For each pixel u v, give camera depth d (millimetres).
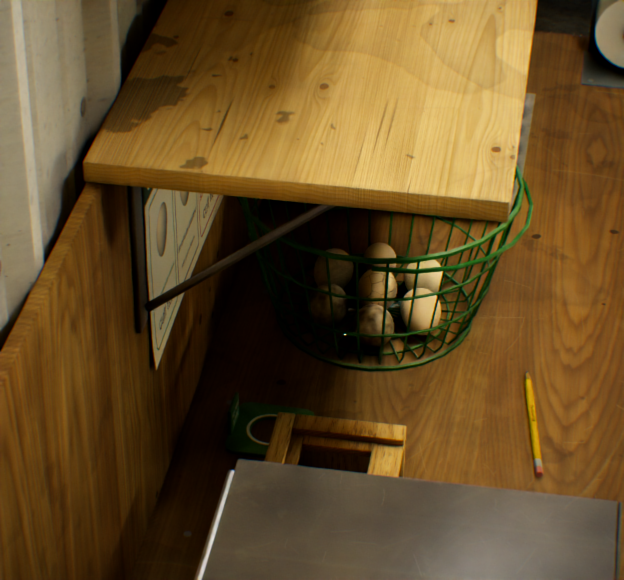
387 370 1868
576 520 1235
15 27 1157
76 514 1389
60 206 1380
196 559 1634
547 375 1865
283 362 1880
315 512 1240
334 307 1895
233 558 1202
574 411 1816
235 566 1195
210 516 1682
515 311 1959
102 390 1434
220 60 1482
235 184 1335
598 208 2135
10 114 1185
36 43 1259
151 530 1665
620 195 2160
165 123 1394
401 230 2091
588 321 1945
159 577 1614
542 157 2232
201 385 1846
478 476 1732
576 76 2409
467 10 1564
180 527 1669
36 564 1285
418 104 1423
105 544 1498
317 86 1446
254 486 1262
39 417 1255
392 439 1611
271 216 1959
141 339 1558
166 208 1595
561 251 2058
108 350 1441
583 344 1910
